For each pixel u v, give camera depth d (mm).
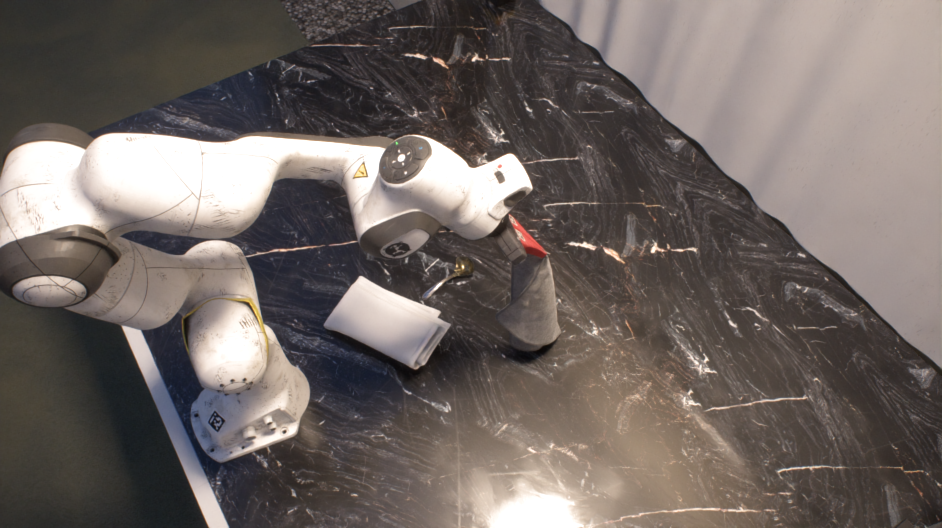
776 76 1398
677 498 1257
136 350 1408
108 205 725
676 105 1695
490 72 1834
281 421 1300
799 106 1388
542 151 1690
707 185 1638
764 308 1464
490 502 1251
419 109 1762
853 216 1396
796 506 1251
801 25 1295
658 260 1526
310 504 1247
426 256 1528
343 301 1437
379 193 875
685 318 1450
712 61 1535
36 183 738
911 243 1314
